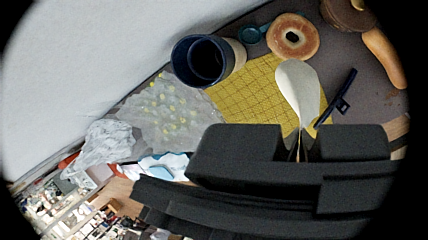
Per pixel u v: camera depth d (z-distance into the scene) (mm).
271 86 323
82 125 519
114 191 3264
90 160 434
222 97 379
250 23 286
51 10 58
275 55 294
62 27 80
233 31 306
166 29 199
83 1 71
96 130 464
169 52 322
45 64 102
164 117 476
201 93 398
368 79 226
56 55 104
